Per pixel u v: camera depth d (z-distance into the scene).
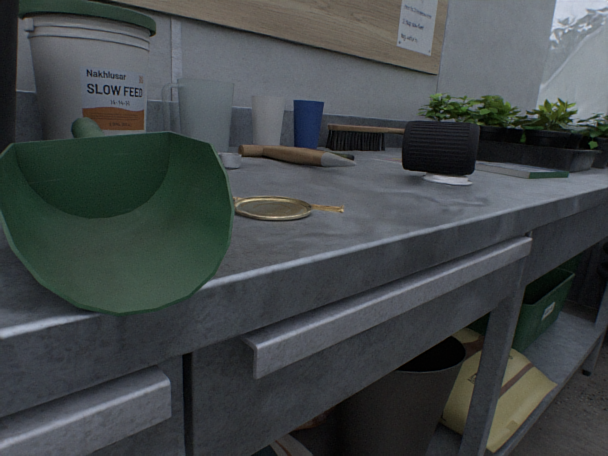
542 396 1.067
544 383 1.134
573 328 1.580
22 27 0.720
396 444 0.769
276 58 1.103
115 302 0.186
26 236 0.196
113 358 0.194
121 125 0.640
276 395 0.328
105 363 0.192
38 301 0.185
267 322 0.258
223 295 0.229
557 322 1.622
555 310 1.553
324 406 0.379
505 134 1.225
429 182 0.669
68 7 0.549
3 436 0.169
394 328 0.430
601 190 0.798
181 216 0.269
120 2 0.799
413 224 0.381
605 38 2.147
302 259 0.268
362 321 0.323
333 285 0.294
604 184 0.857
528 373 1.113
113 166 0.314
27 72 0.742
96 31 0.579
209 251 0.215
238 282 0.234
